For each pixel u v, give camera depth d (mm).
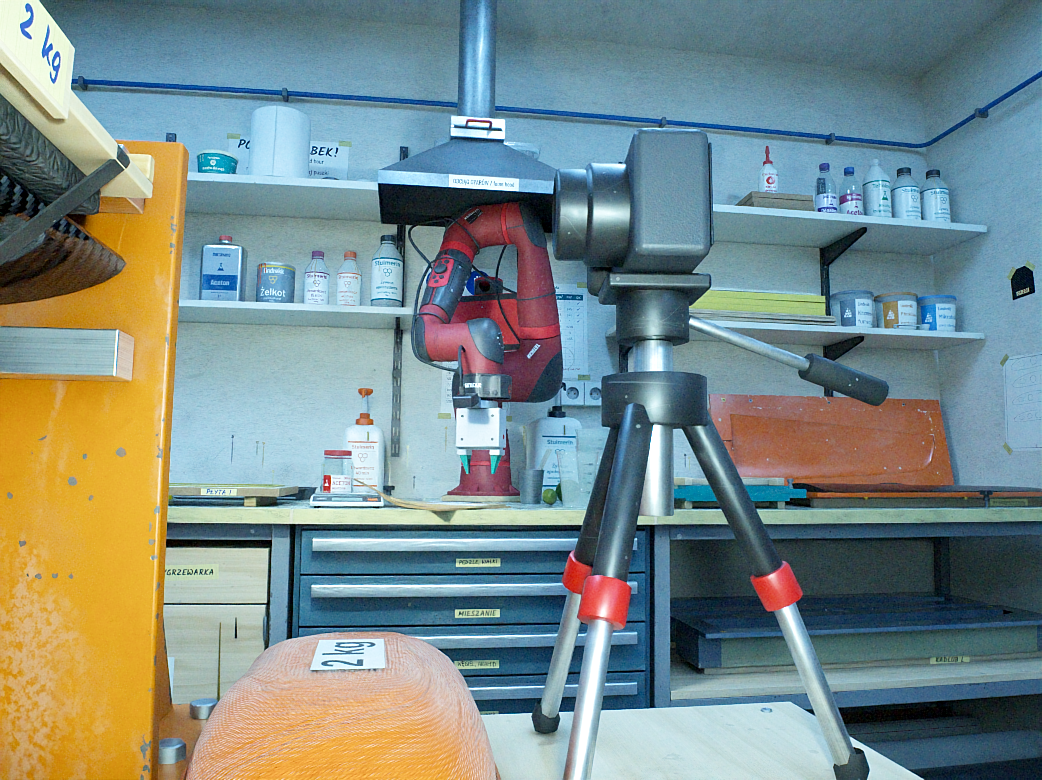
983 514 1760
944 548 2523
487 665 1576
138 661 330
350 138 2420
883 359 2618
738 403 2461
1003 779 1815
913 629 1821
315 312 2124
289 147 2104
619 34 2536
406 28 2484
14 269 293
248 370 2304
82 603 329
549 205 2085
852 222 2337
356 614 1548
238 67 2390
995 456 2369
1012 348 2311
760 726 480
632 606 1633
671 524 1677
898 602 2171
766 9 2376
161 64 2355
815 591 2499
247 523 1548
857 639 1841
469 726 308
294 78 2413
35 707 322
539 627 1599
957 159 2565
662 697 1637
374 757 271
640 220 359
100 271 328
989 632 1896
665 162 362
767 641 1807
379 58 2460
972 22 2401
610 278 387
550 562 1616
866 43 2549
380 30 2470
